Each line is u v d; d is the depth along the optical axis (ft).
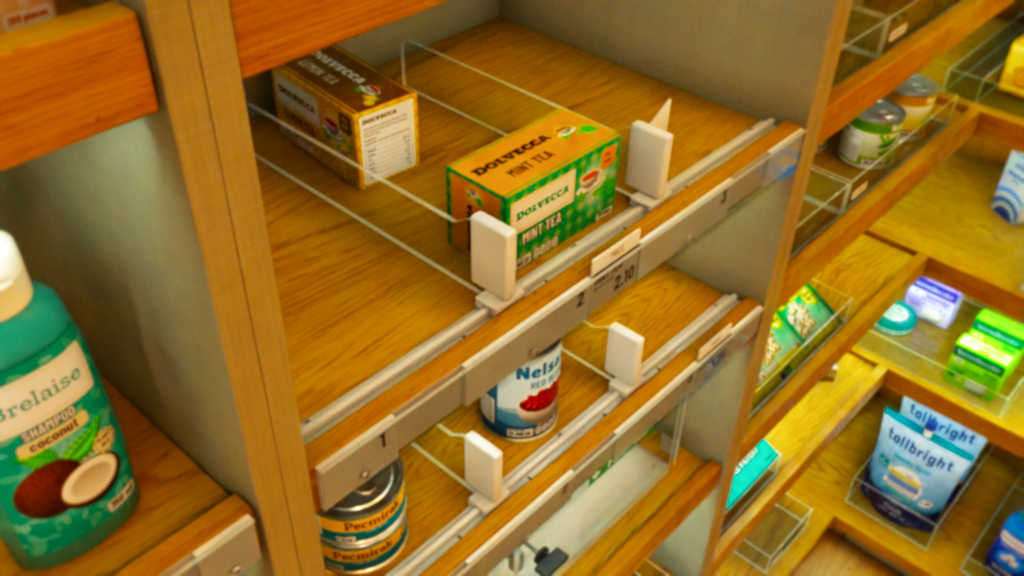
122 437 1.751
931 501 6.351
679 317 3.487
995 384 5.537
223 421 1.728
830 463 7.045
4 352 1.450
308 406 2.089
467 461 2.739
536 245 2.492
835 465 7.031
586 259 2.464
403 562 2.629
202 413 1.791
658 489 3.997
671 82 3.332
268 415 1.717
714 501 4.212
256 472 1.762
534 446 2.984
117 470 1.742
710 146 3.007
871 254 5.334
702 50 3.183
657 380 3.171
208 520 1.798
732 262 3.514
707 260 3.594
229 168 1.409
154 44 1.234
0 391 1.480
